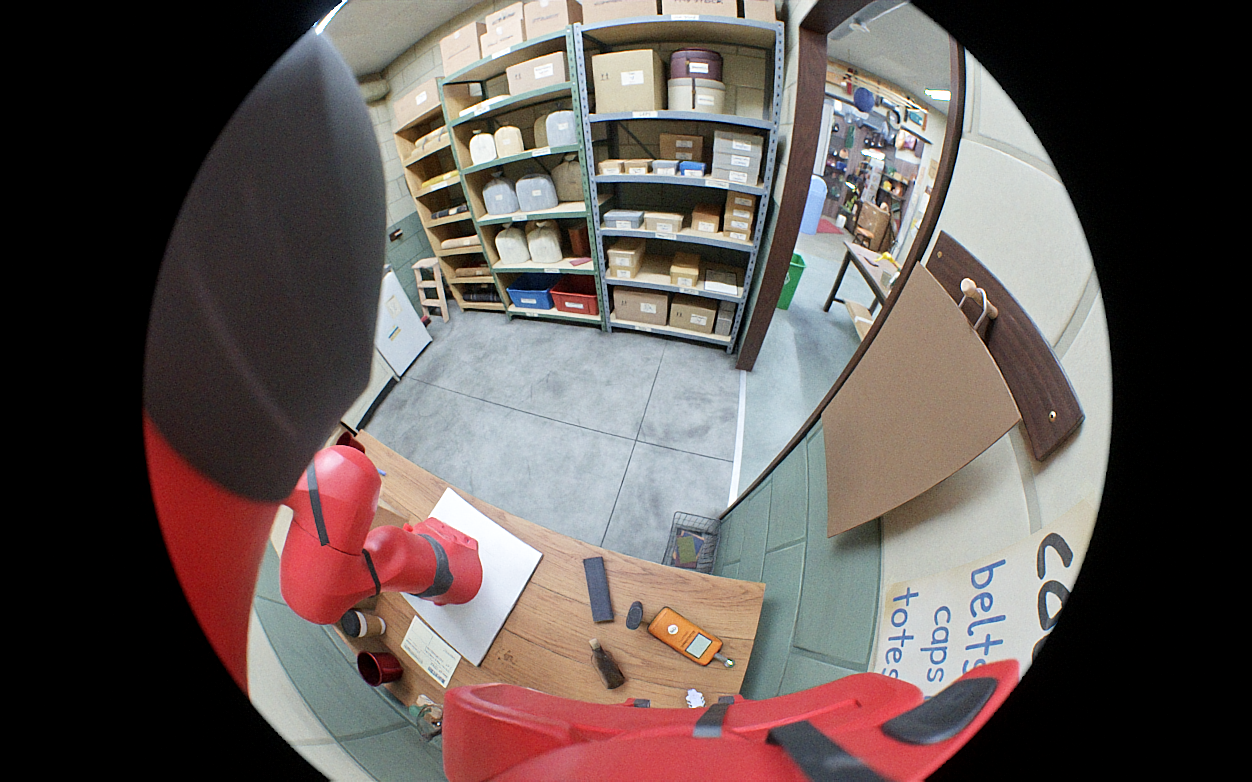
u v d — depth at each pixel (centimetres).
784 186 92.9
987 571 6.5
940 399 16.0
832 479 34.9
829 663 21.2
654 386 186.3
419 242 226.4
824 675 20.3
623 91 86.7
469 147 130.6
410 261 224.4
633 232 149.7
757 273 159.4
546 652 38.1
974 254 11.9
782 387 180.4
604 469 152.4
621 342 214.3
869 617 19.5
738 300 164.5
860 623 20.4
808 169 81.9
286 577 11.1
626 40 74.7
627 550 125.0
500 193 151.3
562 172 149.5
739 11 43.7
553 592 45.8
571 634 40.6
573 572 48.4
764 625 45.7
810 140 70.9
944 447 14.5
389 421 178.7
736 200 122.1
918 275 19.1
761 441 156.7
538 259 191.2
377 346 173.7
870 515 23.4
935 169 129.3
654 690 33.0
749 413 169.3
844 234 408.4
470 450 162.1
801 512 50.9
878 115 129.0
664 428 166.4
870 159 307.9
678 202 163.9
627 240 178.6
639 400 179.9
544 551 51.0
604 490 144.9
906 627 12.9
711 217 137.6
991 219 7.6
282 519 28.2
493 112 115.0
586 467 153.5
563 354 209.7
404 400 191.3
